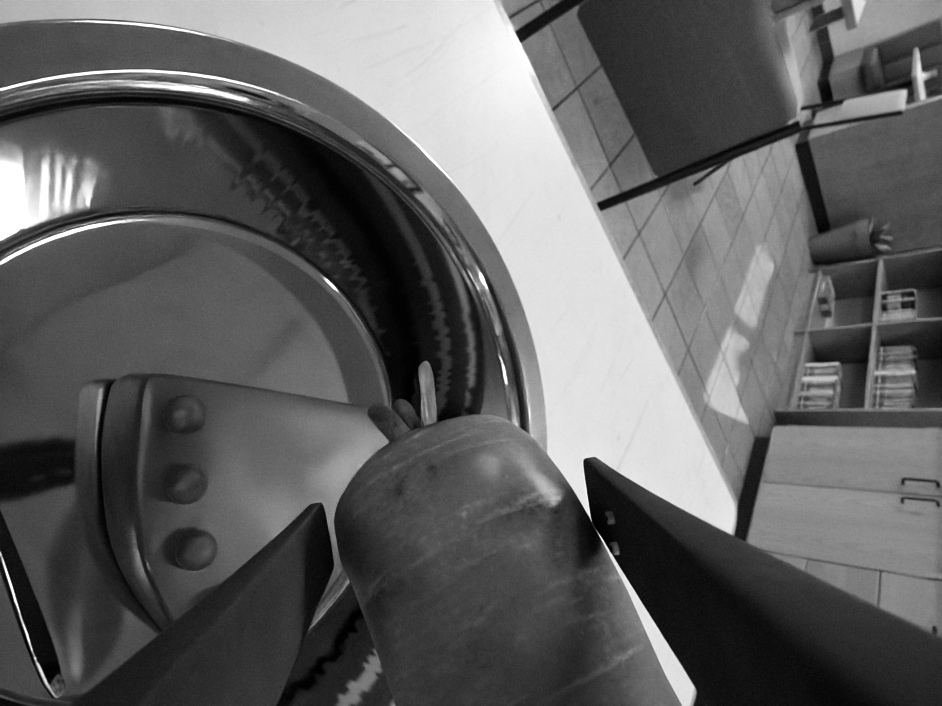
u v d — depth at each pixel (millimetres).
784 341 3591
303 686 234
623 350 516
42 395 199
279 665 91
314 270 281
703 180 2771
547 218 444
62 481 201
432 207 237
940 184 3915
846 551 2228
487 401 277
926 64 4912
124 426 185
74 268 209
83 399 208
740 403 2893
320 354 282
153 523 177
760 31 753
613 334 505
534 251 428
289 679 238
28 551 192
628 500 98
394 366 304
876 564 2134
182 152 196
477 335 271
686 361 2435
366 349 302
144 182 206
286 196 237
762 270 3370
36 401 197
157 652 68
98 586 206
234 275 253
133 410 181
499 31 419
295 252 273
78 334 208
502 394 272
